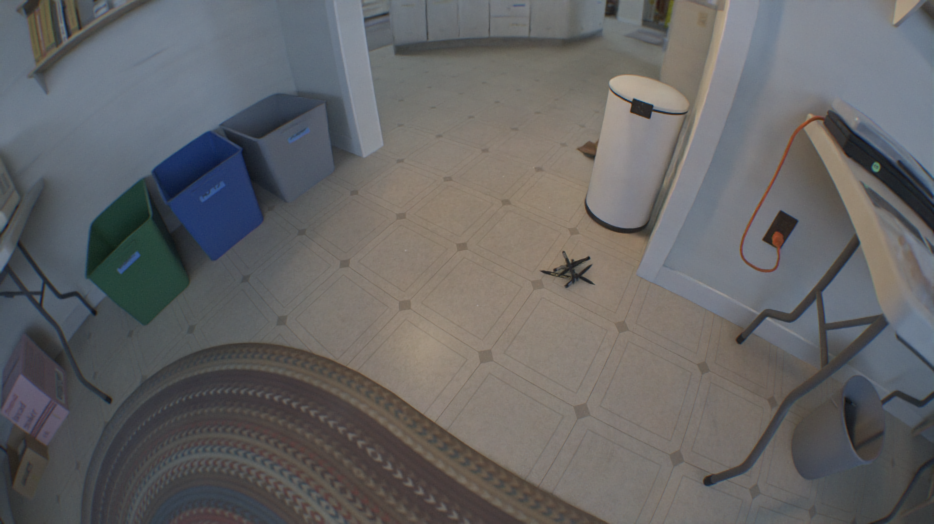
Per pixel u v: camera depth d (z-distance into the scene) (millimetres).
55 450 403
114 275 736
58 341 723
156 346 872
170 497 522
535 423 784
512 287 1083
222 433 703
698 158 737
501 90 2292
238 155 1072
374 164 1608
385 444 739
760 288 819
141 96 905
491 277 1112
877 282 180
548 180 1488
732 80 562
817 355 745
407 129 1865
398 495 652
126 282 793
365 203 1393
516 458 723
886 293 160
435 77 2543
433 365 901
